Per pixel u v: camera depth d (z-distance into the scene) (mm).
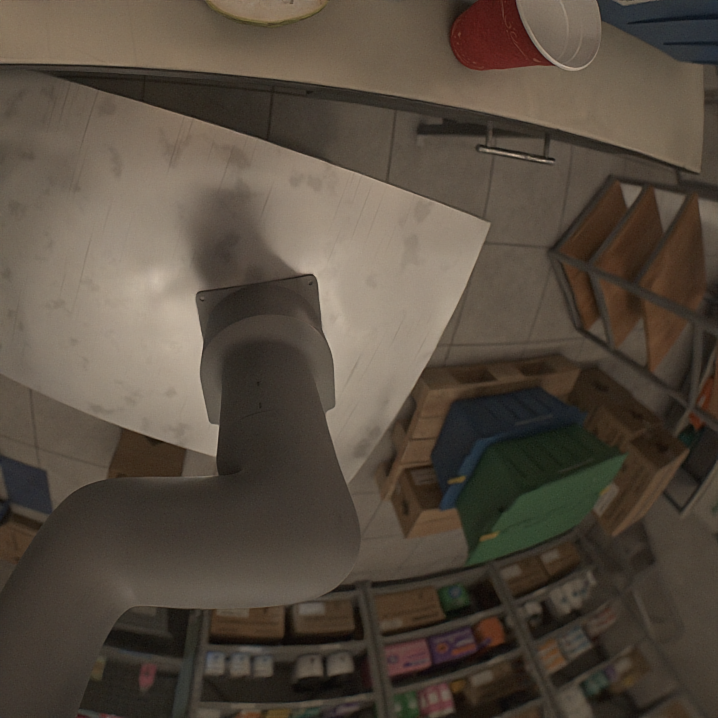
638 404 721
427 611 1022
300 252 377
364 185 362
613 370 1061
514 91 259
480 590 1132
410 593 1191
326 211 369
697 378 355
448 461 932
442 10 261
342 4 271
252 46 284
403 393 380
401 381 378
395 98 277
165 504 153
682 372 958
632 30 211
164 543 134
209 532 135
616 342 827
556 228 1066
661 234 761
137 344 410
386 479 1150
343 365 384
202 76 304
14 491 1493
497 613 810
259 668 880
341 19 273
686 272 566
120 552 132
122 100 382
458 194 1110
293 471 162
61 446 1411
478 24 212
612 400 816
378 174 1140
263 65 285
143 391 416
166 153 382
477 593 1137
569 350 1095
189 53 290
